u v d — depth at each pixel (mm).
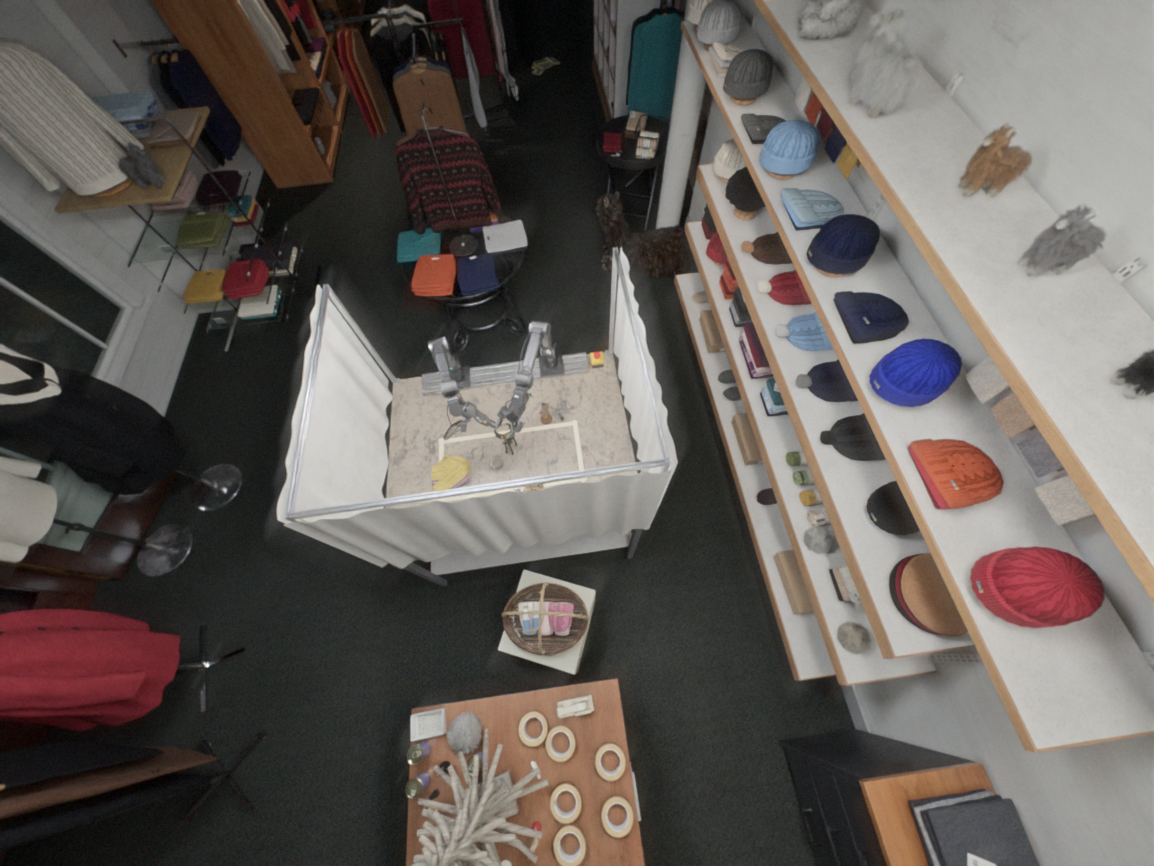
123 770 1742
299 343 3765
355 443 1979
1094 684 1088
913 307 1625
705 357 3077
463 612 2770
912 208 1204
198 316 3939
